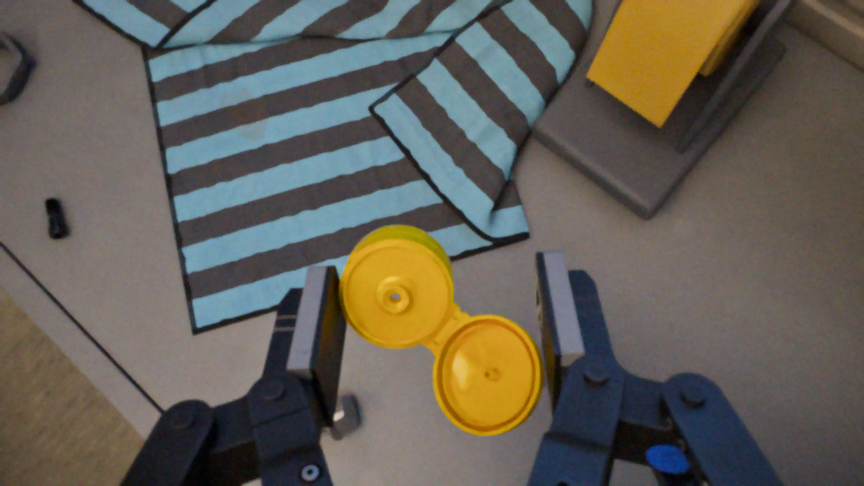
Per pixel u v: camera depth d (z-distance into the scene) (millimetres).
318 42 477
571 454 127
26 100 485
